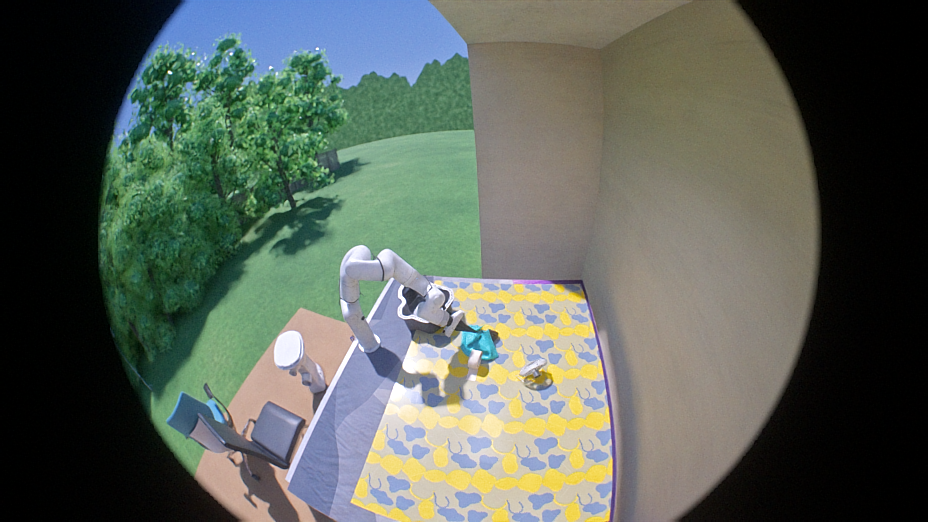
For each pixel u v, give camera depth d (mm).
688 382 345
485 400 836
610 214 1278
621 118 977
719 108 261
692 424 226
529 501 381
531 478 477
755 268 191
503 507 375
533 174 1566
